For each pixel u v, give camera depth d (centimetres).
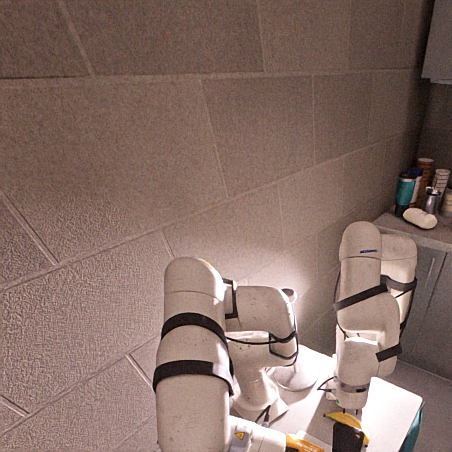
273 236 87.3
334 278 135.6
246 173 69.9
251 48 58.6
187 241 63.9
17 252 41.8
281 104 70.4
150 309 62.9
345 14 76.1
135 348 63.7
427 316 164.2
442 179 152.9
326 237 114.2
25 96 36.7
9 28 33.7
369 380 58.3
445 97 139.9
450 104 140.7
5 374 46.2
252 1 55.2
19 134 37.5
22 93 36.4
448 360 178.2
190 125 54.7
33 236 42.5
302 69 71.5
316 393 92.2
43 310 47.1
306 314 126.2
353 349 53.6
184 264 36.6
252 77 61.3
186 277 36.3
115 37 41.4
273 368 98.7
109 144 45.7
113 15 40.3
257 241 82.4
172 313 35.7
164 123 50.9
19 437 51.5
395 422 86.0
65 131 40.9
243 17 54.9
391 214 149.3
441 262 139.6
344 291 52.2
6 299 42.8
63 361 52.6
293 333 54.1
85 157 43.9
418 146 158.2
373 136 113.5
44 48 36.4
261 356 65.3
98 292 52.9
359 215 131.1
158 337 67.5
